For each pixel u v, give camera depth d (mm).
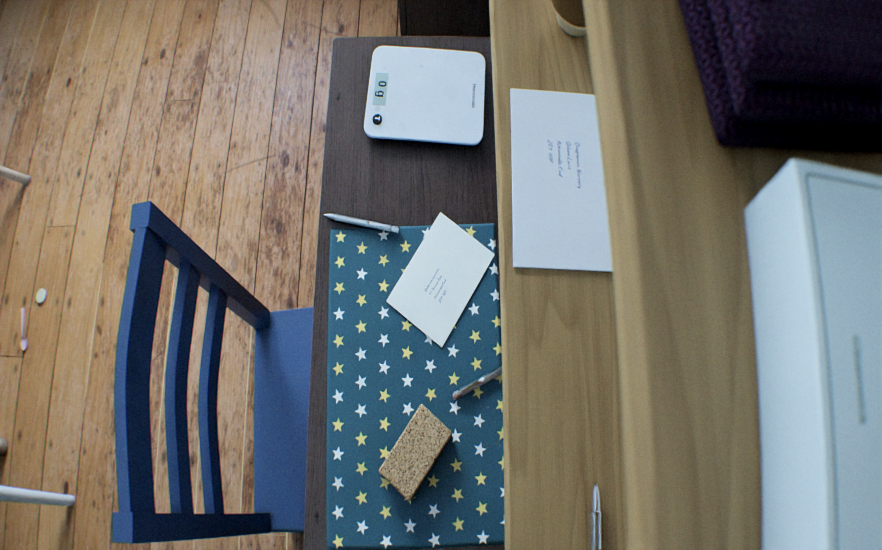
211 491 913
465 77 1037
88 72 1982
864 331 135
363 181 1001
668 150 184
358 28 2007
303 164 1860
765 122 165
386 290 948
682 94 191
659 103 189
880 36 148
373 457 877
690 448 159
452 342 925
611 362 500
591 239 529
